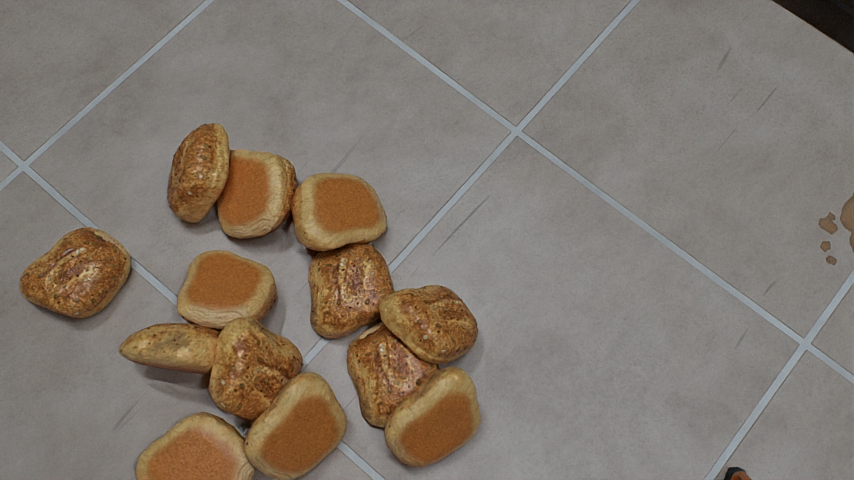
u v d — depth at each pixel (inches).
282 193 37.58
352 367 36.37
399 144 41.34
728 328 38.56
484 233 39.87
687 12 44.25
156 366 34.99
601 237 39.93
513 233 39.90
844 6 44.67
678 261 39.60
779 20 44.20
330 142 41.29
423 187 40.60
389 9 43.92
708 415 37.21
